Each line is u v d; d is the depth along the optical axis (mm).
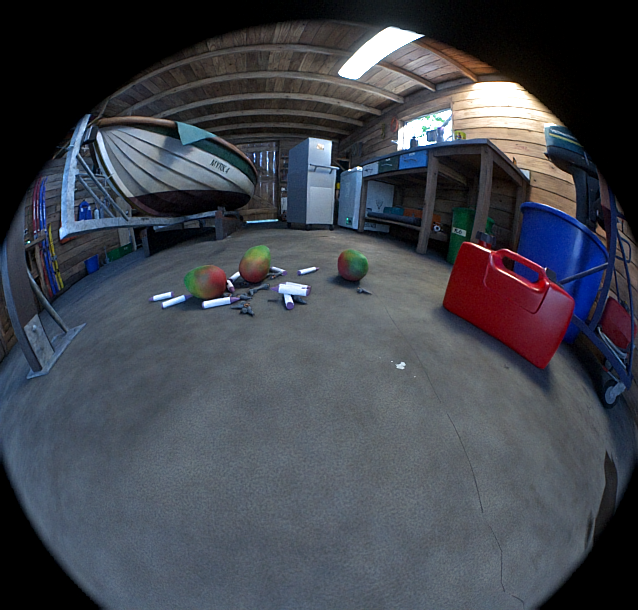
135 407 214
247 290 534
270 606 74
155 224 960
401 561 108
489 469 167
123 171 406
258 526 135
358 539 130
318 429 222
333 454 199
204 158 839
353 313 443
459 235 1028
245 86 840
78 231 300
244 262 526
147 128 293
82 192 854
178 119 1141
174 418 214
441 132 639
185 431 202
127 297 557
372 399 259
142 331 367
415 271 815
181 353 313
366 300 504
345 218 2388
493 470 165
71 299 736
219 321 400
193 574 83
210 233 2468
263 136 2633
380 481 174
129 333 361
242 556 110
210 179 1095
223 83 642
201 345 333
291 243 1202
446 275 852
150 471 153
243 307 443
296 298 467
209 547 110
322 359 317
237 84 749
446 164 874
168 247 1726
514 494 132
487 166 516
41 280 608
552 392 254
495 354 352
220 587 80
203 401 240
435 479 170
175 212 1230
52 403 160
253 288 546
